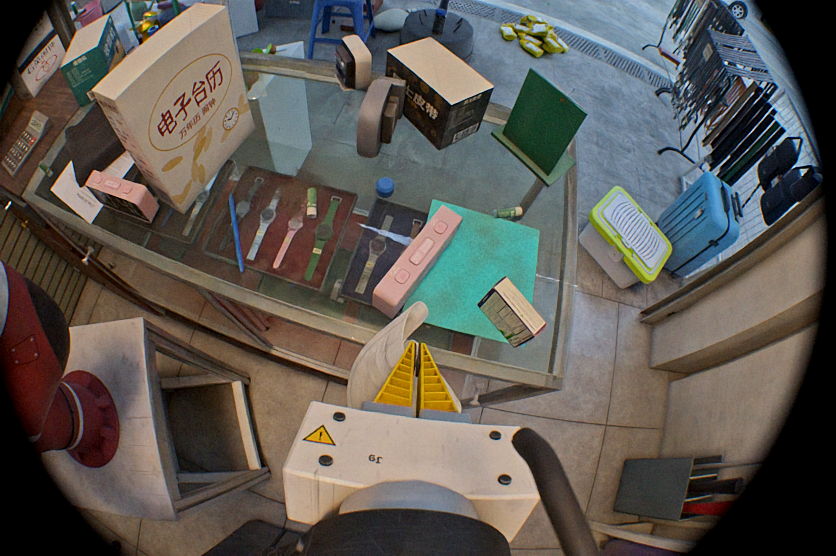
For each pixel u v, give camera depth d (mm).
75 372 524
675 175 2103
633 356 1513
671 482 912
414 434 162
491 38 2503
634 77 2593
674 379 1465
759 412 780
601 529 966
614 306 1623
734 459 796
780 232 765
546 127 597
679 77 2183
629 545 838
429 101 609
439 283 553
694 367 1363
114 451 475
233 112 572
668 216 1695
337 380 1329
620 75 2558
